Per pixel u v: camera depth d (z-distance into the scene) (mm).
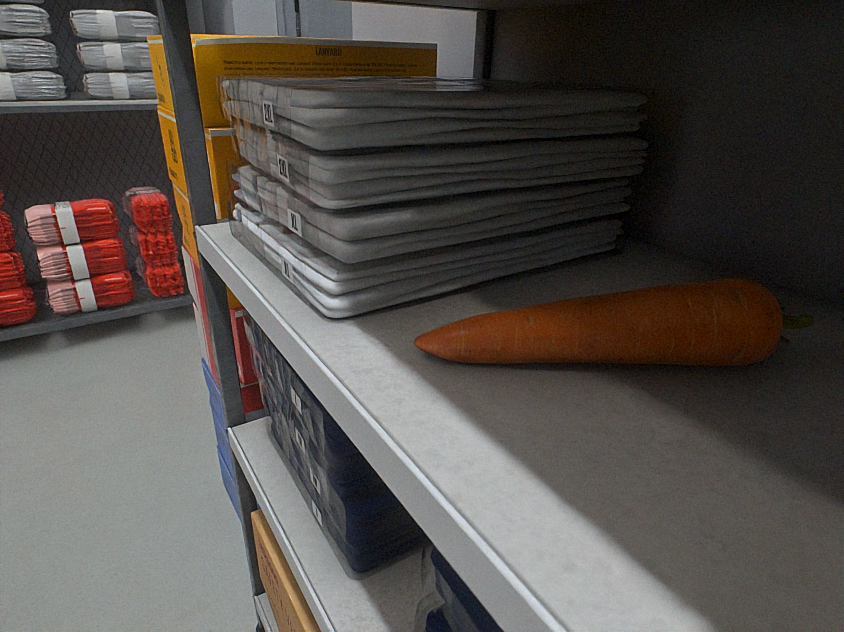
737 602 212
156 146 2209
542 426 310
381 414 317
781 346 406
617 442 299
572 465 281
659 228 615
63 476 1342
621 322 346
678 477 275
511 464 280
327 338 399
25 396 1643
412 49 805
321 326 416
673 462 285
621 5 596
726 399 340
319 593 541
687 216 584
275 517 627
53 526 1202
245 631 996
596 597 212
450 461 281
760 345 347
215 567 1117
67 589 1064
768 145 502
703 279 529
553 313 353
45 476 1341
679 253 599
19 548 1147
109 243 1860
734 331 343
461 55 885
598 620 203
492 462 281
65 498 1277
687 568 225
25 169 1979
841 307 475
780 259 515
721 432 309
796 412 329
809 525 248
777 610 209
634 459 286
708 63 532
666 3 554
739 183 531
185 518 1232
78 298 1863
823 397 345
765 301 347
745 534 243
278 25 1904
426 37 953
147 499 1281
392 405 325
